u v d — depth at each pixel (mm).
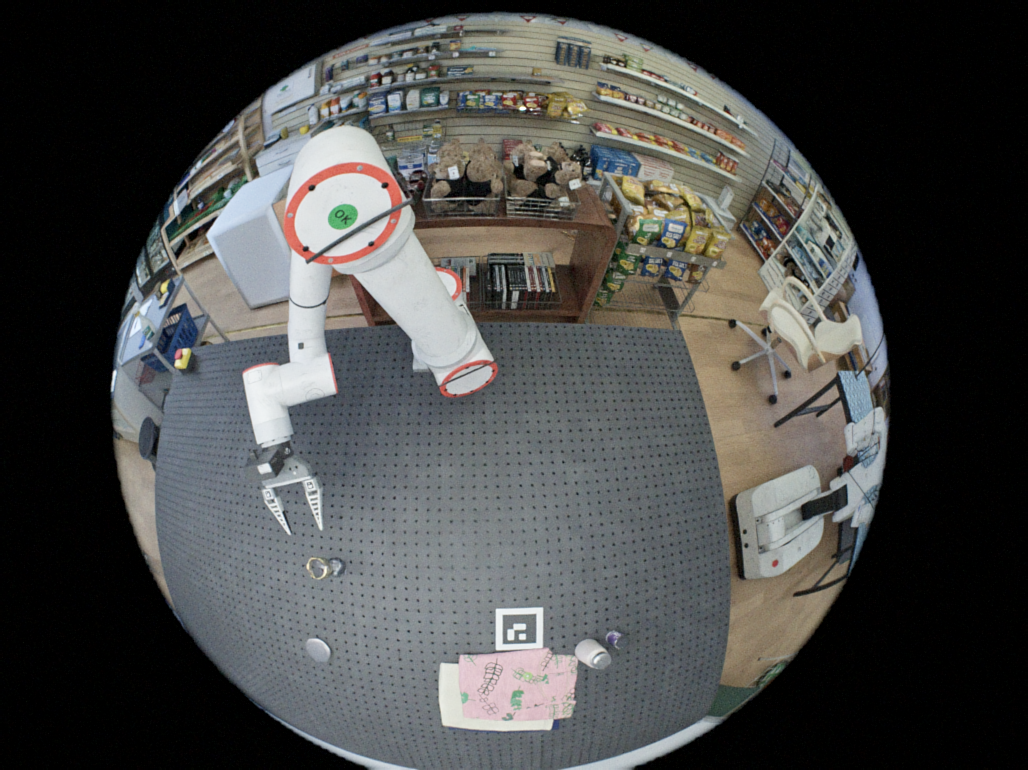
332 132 258
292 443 750
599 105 2028
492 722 486
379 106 1749
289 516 674
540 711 508
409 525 696
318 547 653
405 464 752
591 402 843
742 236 2800
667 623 613
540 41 1350
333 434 769
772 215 2231
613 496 746
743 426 1799
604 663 491
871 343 1968
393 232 318
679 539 704
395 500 716
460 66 1549
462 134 2363
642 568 675
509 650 590
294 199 218
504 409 822
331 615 588
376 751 393
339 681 509
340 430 774
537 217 1242
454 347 569
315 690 479
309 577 620
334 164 212
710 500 746
